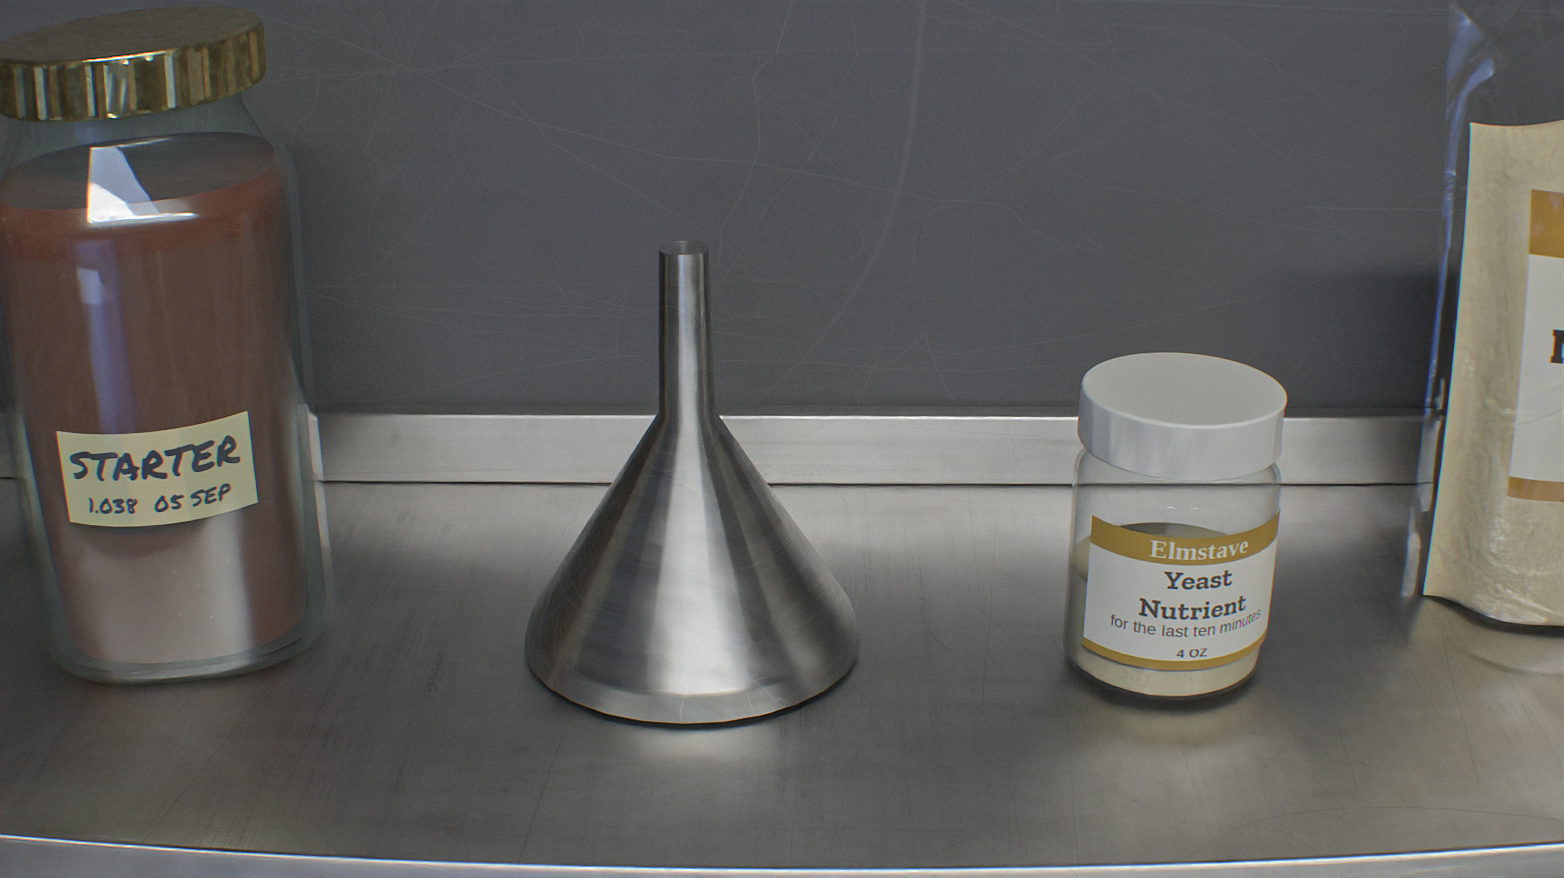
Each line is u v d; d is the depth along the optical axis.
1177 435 0.473
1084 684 0.514
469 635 0.539
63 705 0.496
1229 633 0.496
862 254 0.619
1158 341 0.630
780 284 0.623
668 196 0.612
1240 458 0.478
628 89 0.599
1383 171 0.607
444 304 0.626
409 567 0.579
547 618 0.518
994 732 0.491
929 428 0.629
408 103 0.601
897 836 0.448
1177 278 0.622
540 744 0.485
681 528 0.499
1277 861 0.435
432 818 0.452
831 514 0.616
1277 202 0.612
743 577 0.501
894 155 0.607
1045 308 0.626
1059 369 0.634
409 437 0.631
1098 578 0.498
